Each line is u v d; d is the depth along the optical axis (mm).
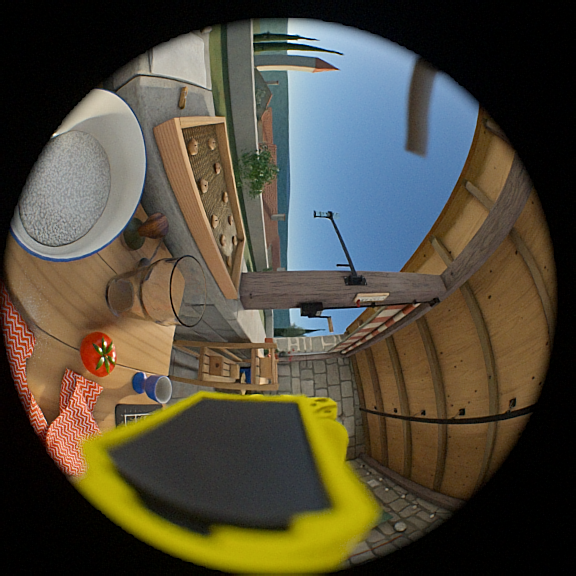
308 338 3461
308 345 3384
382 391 2018
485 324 511
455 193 594
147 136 103
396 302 913
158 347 265
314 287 809
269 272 859
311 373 3080
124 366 171
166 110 97
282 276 845
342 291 796
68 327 70
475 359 568
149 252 244
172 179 197
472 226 536
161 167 166
